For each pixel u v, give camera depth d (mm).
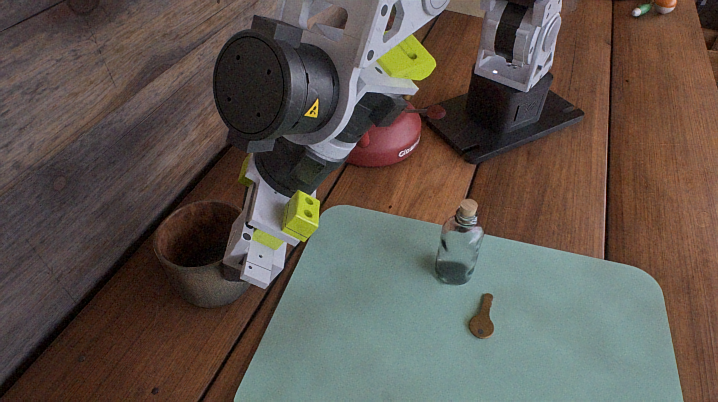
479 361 432
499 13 563
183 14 519
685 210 573
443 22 923
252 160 387
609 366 430
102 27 428
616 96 746
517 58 583
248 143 280
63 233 448
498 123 650
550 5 525
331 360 432
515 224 554
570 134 676
